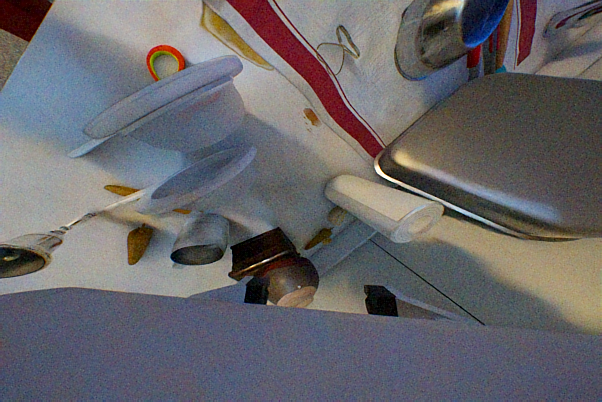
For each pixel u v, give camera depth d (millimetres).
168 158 230
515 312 224
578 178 200
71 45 152
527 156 223
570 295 206
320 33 210
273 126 256
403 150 290
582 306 197
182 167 243
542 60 387
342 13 206
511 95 246
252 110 234
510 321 223
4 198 194
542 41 354
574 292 206
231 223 334
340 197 315
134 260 282
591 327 187
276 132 263
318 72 235
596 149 199
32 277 256
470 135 255
